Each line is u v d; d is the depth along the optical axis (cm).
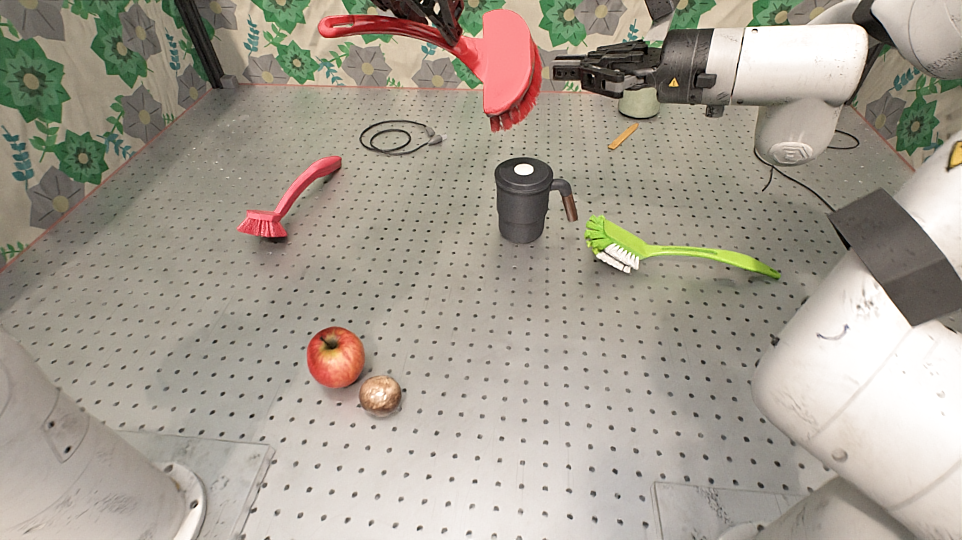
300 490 49.9
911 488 21.3
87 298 70.1
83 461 34.5
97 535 37.1
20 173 76.4
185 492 47.4
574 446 52.6
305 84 120.5
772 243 75.4
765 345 61.6
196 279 72.4
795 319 25.9
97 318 67.3
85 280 72.8
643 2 99.4
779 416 25.5
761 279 69.9
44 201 80.4
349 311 67.2
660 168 91.1
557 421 54.8
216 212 84.2
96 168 89.7
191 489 47.6
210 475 49.5
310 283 71.3
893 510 22.7
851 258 24.0
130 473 39.2
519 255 74.7
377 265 73.8
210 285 71.4
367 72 116.5
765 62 44.7
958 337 22.5
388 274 72.3
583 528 46.7
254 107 113.0
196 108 113.3
